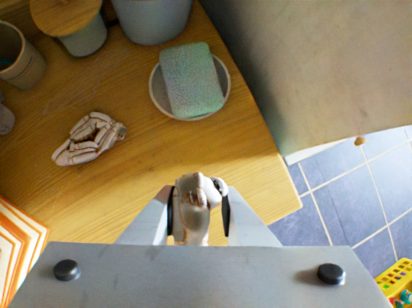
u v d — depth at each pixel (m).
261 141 0.346
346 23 0.163
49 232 0.310
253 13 0.269
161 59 0.270
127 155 0.319
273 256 0.068
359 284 0.060
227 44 0.388
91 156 0.284
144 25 0.245
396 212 1.380
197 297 0.054
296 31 0.226
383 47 0.148
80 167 0.310
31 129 0.288
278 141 0.415
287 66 0.281
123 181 0.322
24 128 0.286
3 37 0.221
